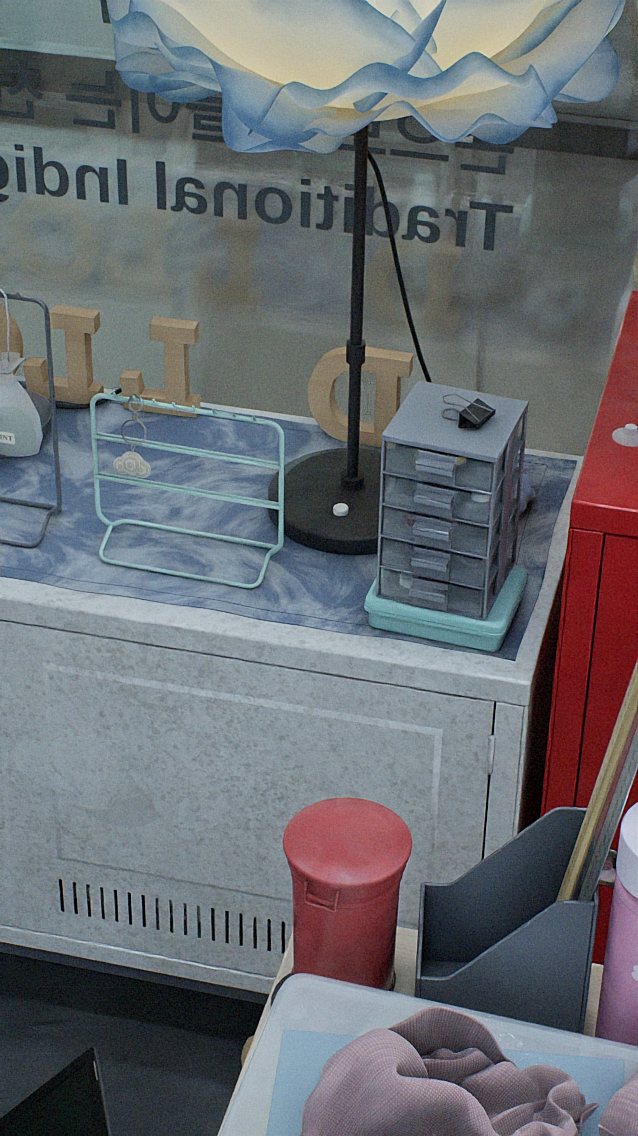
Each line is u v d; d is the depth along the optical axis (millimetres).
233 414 1941
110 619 1979
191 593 2005
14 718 2082
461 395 1901
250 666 1970
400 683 1937
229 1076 2337
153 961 2228
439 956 1456
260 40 1687
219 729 2021
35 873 2198
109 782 2096
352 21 1619
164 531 2090
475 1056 1249
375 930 1371
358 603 1996
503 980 1343
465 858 2039
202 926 2181
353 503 2088
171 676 2001
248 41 1696
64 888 2200
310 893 1356
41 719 2074
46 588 2009
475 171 2168
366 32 1624
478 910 1429
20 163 2293
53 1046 2369
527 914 1428
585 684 1886
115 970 2259
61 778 2109
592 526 1790
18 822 2162
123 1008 2417
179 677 1999
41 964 2472
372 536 2051
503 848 1395
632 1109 1200
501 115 1729
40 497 2137
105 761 2081
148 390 2278
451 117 1727
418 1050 1267
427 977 1349
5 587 2010
